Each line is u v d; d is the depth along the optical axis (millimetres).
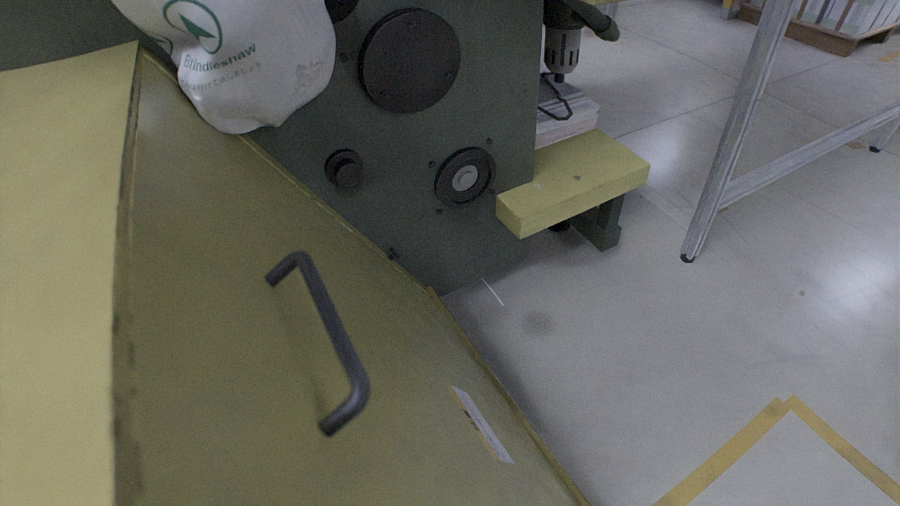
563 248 1286
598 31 705
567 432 904
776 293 1129
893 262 1185
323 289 318
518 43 761
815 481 781
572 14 815
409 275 958
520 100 842
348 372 270
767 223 1329
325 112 666
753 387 940
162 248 248
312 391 285
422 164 822
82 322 176
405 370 479
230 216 372
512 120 864
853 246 1240
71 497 124
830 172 1521
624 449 868
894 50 2436
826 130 1744
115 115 325
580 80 2073
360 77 653
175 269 246
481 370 849
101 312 180
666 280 1184
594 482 825
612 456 860
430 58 675
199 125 462
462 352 824
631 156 1062
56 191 251
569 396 963
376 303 579
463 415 532
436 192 867
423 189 859
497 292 1181
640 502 789
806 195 1425
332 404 294
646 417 914
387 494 264
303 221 562
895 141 1673
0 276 198
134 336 181
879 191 1431
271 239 420
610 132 1728
